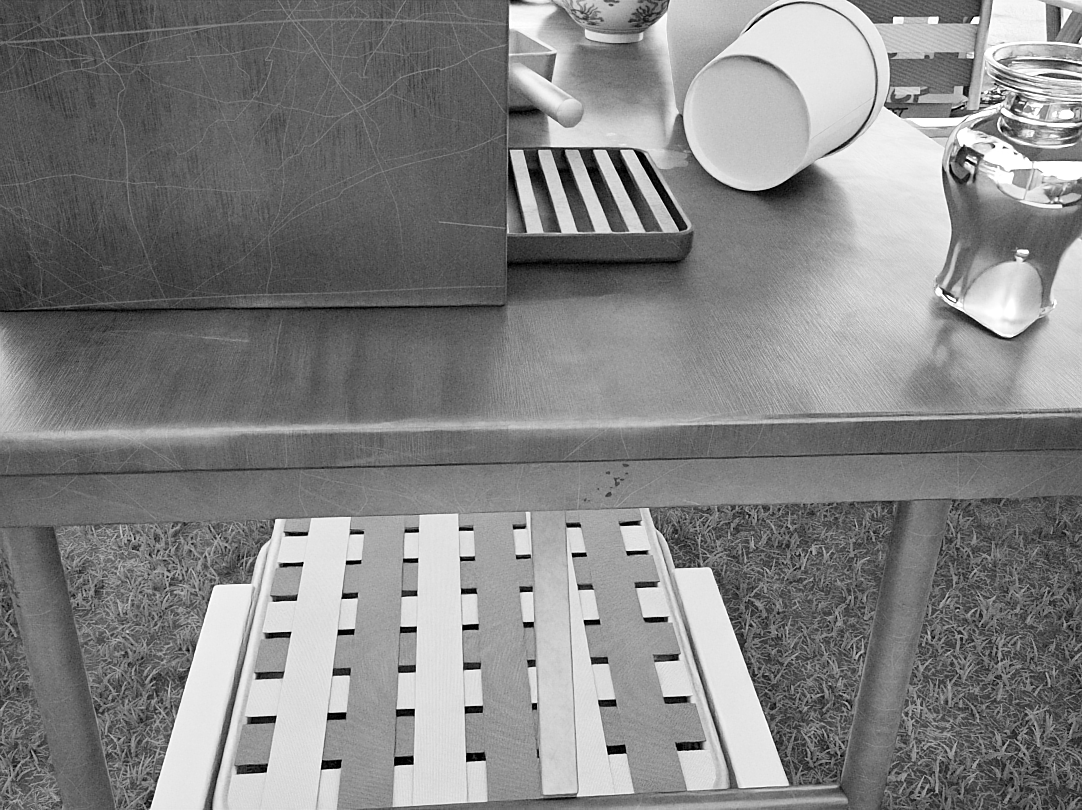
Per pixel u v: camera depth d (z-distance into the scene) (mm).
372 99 389
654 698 1114
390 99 390
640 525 1391
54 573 492
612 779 1022
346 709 1091
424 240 419
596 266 480
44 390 366
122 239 408
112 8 365
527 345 407
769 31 558
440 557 1312
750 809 603
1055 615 1376
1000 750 1176
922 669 1282
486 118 396
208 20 370
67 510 404
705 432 364
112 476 398
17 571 481
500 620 1214
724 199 567
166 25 370
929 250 509
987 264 427
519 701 1105
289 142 394
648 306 443
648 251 478
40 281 414
